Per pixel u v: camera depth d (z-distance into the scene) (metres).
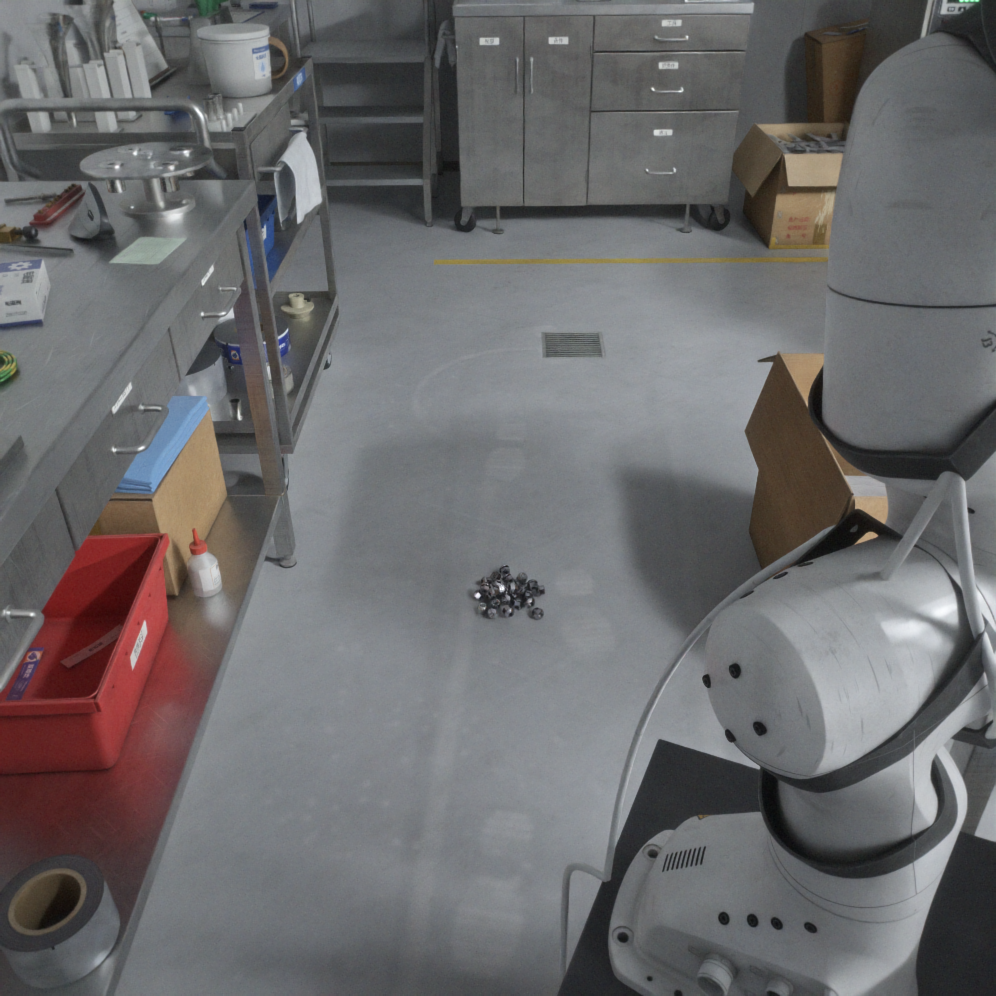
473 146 3.811
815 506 1.713
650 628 2.023
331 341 2.861
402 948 1.444
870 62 4.009
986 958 0.731
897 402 0.444
